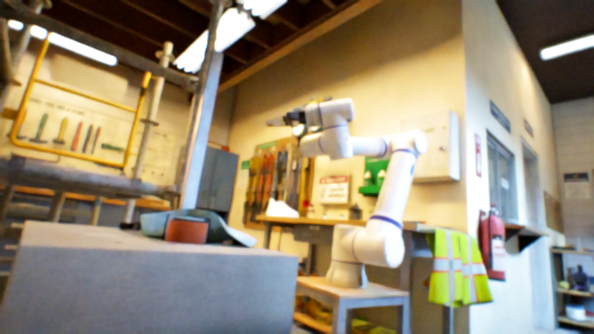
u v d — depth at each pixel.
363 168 2.574
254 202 3.571
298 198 3.071
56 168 0.973
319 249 2.724
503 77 2.896
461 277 1.521
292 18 2.451
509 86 3.032
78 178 1.004
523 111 3.384
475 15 2.458
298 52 3.747
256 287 0.542
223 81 3.534
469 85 2.154
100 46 1.089
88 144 3.360
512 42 3.372
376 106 2.628
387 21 2.766
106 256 0.392
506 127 2.755
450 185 2.001
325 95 3.169
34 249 0.345
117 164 1.780
